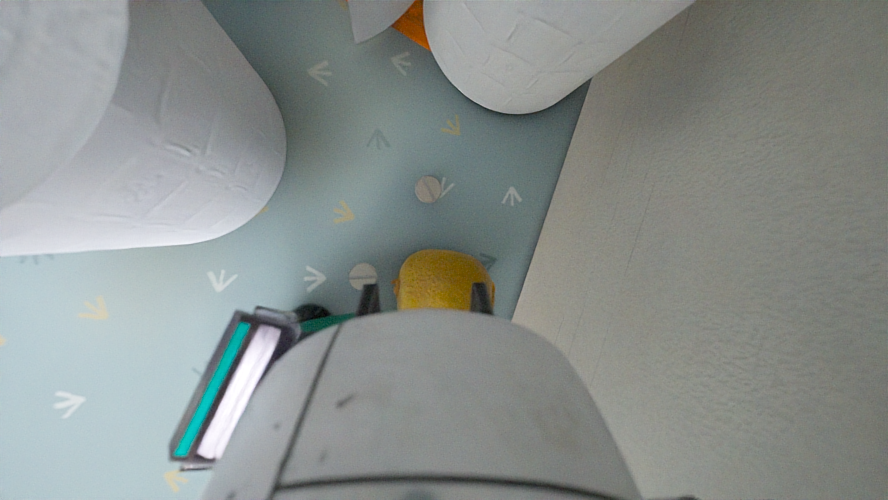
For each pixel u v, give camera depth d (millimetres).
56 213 75
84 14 66
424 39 189
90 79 67
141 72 73
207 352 175
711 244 134
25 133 65
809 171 111
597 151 237
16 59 64
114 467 169
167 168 93
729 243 128
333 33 182
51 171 66
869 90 103
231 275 176
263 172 155
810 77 120
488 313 84
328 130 184
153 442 172
